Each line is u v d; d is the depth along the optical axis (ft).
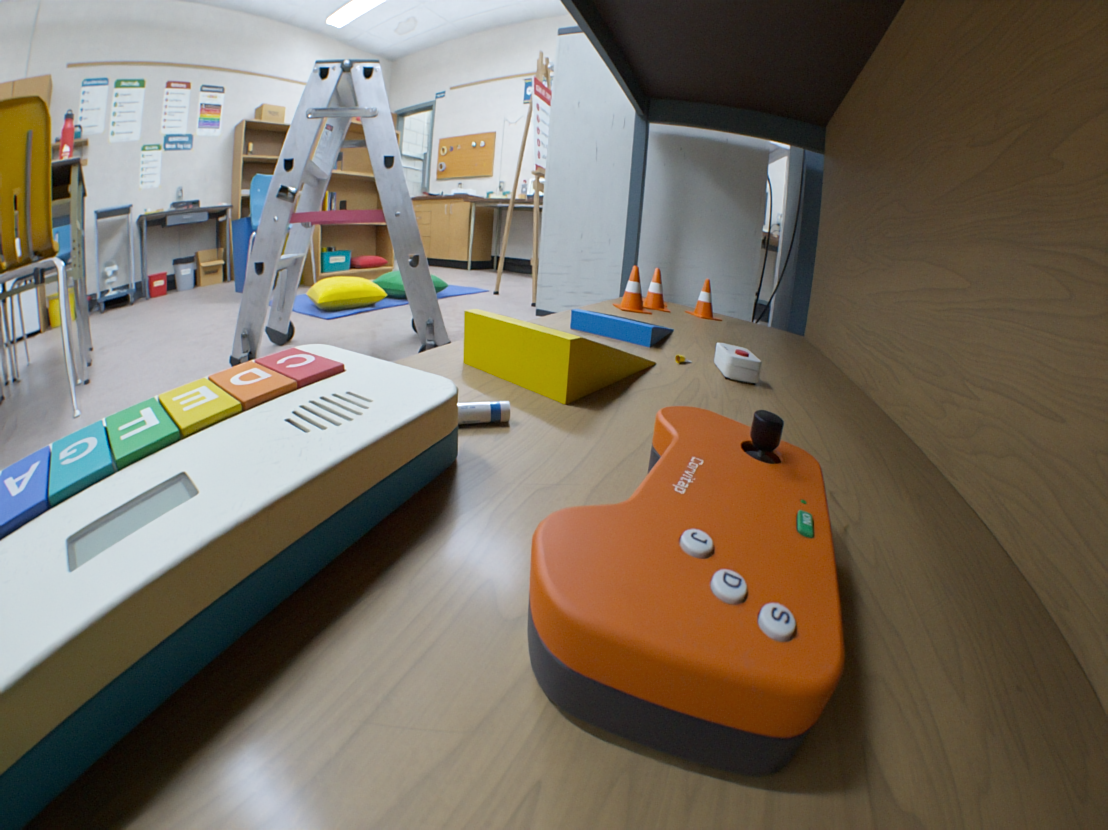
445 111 16.353
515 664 0.336
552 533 0.333
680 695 0.234
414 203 16.020
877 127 1.404
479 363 1.100
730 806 0.220
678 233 3.660
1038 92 0.278
